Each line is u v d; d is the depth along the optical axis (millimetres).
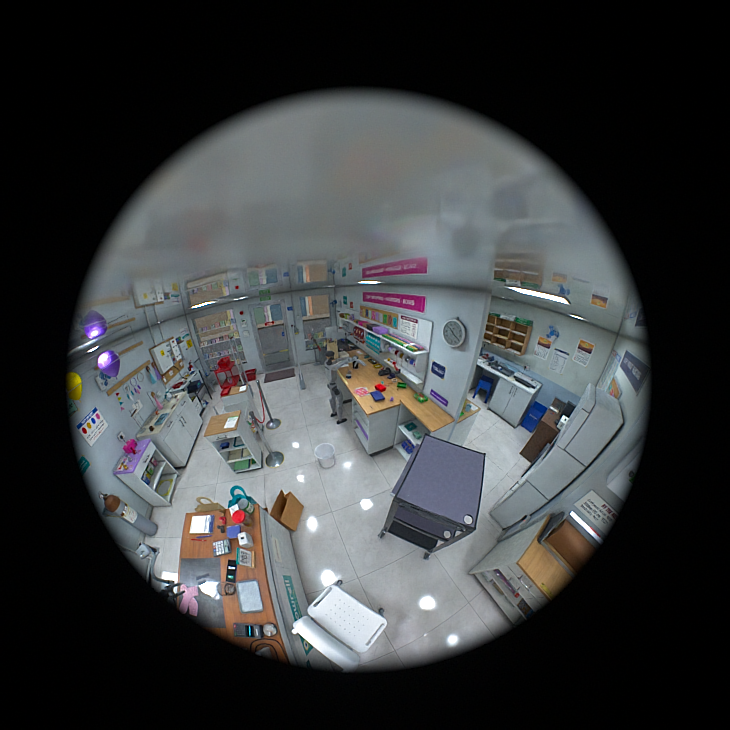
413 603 795
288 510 1411
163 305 310
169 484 1525
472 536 1268
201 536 669
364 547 1342
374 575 1079
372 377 2661
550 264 101
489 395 3586
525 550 565
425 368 1990
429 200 64
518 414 2462
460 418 1911
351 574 1093
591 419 567
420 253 208
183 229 52
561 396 2011
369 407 2031
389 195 64
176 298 288
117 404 1104
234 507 924
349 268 413
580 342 1550
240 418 1914
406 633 548
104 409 866
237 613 331
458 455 1195
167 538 930
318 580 1023
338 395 2787
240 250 128
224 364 3782
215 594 381
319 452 2340
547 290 257
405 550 1281
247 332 4181
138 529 712
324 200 68
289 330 4694
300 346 5042
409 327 2082
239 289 592
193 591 333
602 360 1226
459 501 872
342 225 110
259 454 2241
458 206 64
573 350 1697
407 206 75
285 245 148
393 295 2238
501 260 155
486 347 3497
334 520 1614
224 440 1931
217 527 729
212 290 380
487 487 1752
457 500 881
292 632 337
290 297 4286
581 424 637
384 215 91
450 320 1448
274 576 656
